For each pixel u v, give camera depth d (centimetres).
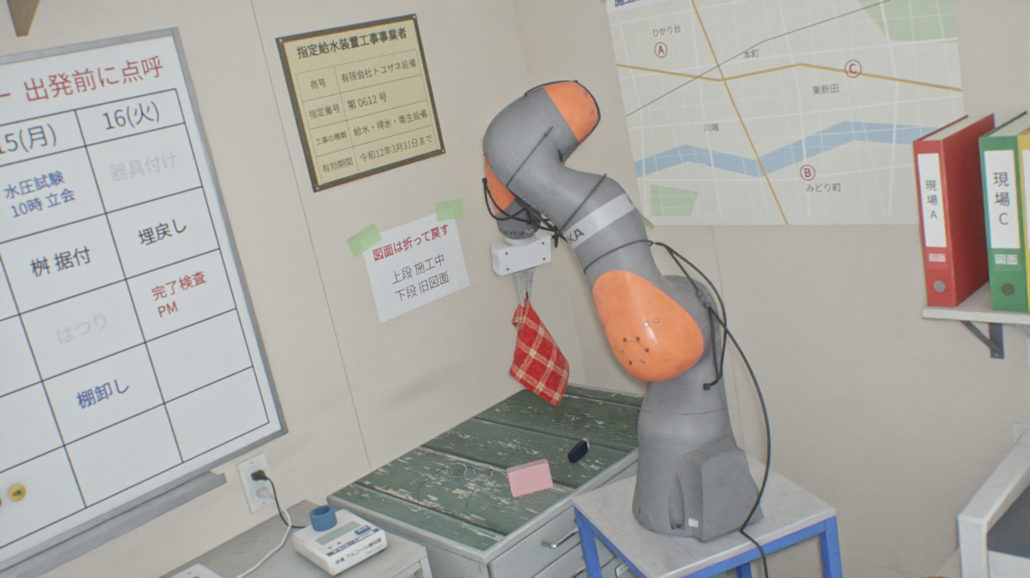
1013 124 166.7
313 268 220.1
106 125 184.6
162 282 194.1
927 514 218.2
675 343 161.9
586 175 170.1
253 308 208.1
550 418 243.0
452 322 249.5
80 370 183.6
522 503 202.0
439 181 244.1
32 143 175.4
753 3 208.4
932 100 187.7
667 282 166.2
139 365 191.7
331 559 182.5
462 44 246.9
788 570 253.4
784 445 241.3
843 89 200.0
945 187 165.7
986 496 167.7
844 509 234.4
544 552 196.6
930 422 210.4
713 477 166.0
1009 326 191.1
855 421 224.2
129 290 189.5
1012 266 161.7
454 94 246.0
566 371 231.6
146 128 190.1
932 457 212.8
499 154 169.0
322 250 221.5
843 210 208.8
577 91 171.4
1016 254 160.5
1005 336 192.4
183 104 195.1
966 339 198.5
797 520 168.8
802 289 223.1
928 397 208.9
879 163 199.6
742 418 248.2
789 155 214.0
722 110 222.7
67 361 181.8
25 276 175.8
